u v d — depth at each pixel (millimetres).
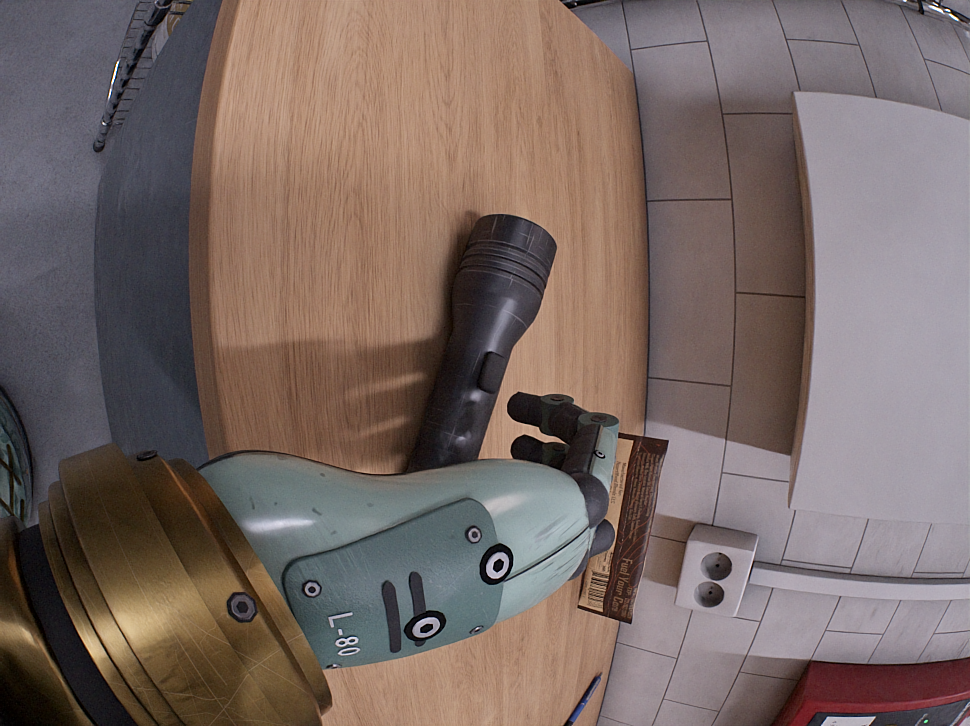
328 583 65
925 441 224
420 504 81
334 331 181
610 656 575
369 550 70
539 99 287
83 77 523
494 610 85
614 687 593
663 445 386
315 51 150
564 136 318
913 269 218
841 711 289
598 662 531
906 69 230
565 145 320
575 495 101
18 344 540
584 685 503
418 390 222
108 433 734
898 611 315
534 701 380
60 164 552
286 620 51
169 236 219
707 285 453
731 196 417
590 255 363
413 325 216
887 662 312
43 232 557
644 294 482
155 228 243
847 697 297
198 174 139
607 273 394
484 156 245
